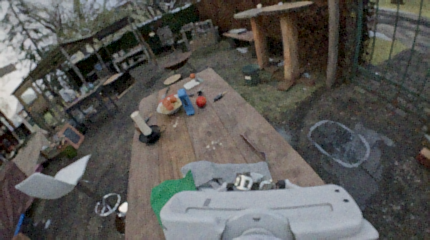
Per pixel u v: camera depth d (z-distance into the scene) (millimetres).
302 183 443
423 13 2789
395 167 851
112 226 1332
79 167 939
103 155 2344
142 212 545
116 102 4114
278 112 1793
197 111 937
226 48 4396
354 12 1141
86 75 6959
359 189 894
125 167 1949
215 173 515
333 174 1063
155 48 7336
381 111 1246
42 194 698
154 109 1152
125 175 1835
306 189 156
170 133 863
